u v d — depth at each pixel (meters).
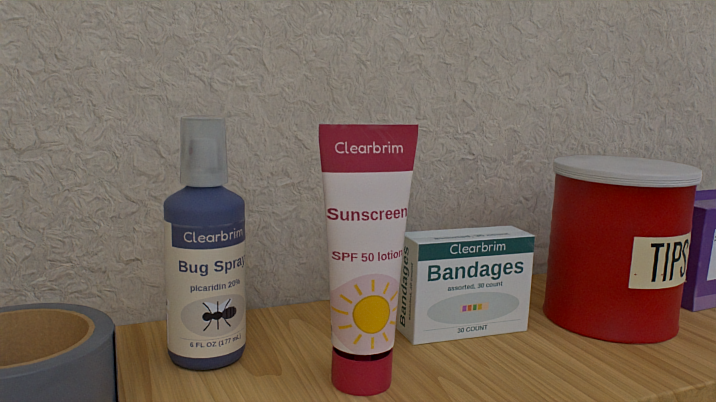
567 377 0.422
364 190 0.376
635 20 0.635
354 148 0.375
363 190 0.376
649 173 0.455
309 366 0.427
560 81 0.612
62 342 0.389
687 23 0.663
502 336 0.485
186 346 0.409
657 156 0.682
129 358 0.432
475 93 0.577
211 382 0.402
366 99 0.536
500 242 0.472
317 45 0.510
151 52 0.462
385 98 0.543
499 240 0.472
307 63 0.510
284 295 0.540
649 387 0.411
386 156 0.380
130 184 0.473
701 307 0.551
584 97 0.627
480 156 0.592
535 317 0.525
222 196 0.404
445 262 0.460
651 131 0.671
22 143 0.440
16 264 0.453
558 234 0.505
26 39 0.429
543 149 0.619
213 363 0.413
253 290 0.528
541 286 0.603
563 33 0.603
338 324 0.387
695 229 0.541
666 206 0.459
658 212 0.458
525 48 0.589
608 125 0.646
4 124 0.434
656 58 0.655
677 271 0.475
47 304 0.395
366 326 0.381
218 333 0.410
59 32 0.436
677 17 0.656
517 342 0.475
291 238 0.532
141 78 0.463
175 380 0.403
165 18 0.462
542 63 0.600
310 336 0.476
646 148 0.673
